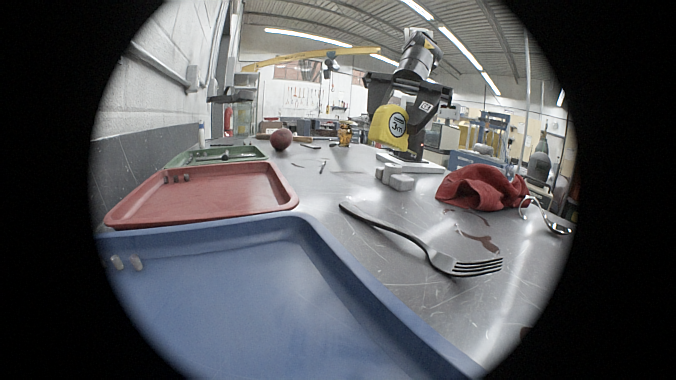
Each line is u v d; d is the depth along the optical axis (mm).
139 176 200
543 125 3341
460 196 282
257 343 61
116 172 133
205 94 836
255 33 4002
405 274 121
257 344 60
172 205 168
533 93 3397
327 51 3087
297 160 445
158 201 169
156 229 98
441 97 239
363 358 59
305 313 84
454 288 102
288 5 3056
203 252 114
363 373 51
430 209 233
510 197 223
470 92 5843
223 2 630
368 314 82
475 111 3945
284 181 232
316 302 93
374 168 427
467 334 64
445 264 124
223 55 1611
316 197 247
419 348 53
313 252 134
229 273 102
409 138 450
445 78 6753
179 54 337
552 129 3044
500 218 205
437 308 88
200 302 73
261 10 3131
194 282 85
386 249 151
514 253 126
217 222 127
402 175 305
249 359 51
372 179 343
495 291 89
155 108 268
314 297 96
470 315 76
